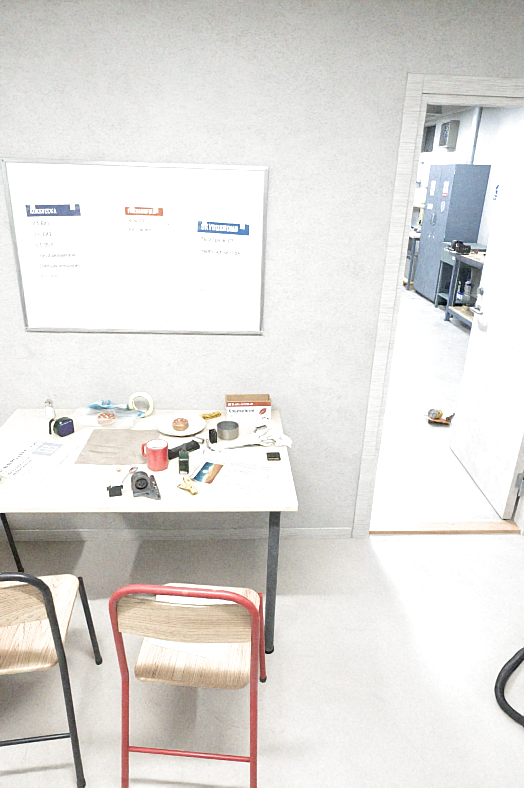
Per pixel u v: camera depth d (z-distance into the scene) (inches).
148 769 66.49
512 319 114.42
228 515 106.68
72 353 91.87
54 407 95.61
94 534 106.18
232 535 108.06
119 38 74.47
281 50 76.05
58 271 85.87
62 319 89.00
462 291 310.23
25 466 76.51
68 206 82.15
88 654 81.86
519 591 97.32
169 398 96.11
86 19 73.41
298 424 99.54
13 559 100.95
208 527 107.56
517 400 111.57
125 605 51.89
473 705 75.97
